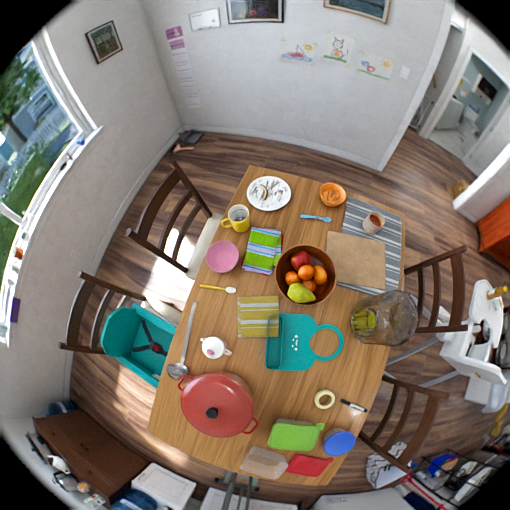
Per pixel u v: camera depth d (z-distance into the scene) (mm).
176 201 1804
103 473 417
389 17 396
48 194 845
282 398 609
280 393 617
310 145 1962
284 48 1002
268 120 1823
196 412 481
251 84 1438
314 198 885
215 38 970
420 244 1592
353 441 467
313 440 478
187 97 1697
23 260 684
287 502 774
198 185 1858
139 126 1503
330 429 549
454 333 735
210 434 462
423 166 1971
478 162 1793
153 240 1669
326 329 693
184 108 1865
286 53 1046
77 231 1247
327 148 1915
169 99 1680
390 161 1965
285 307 727
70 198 1074
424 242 1598
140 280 1543
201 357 667
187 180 886
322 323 702
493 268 1446
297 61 1098
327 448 467
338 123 1580
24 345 643
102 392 1163
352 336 679
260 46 1023
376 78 983
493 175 968
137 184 1834
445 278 1462
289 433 495
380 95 1114
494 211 1247
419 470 697
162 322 811
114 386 1202
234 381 535
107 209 1547
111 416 1077
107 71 768
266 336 676
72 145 932
